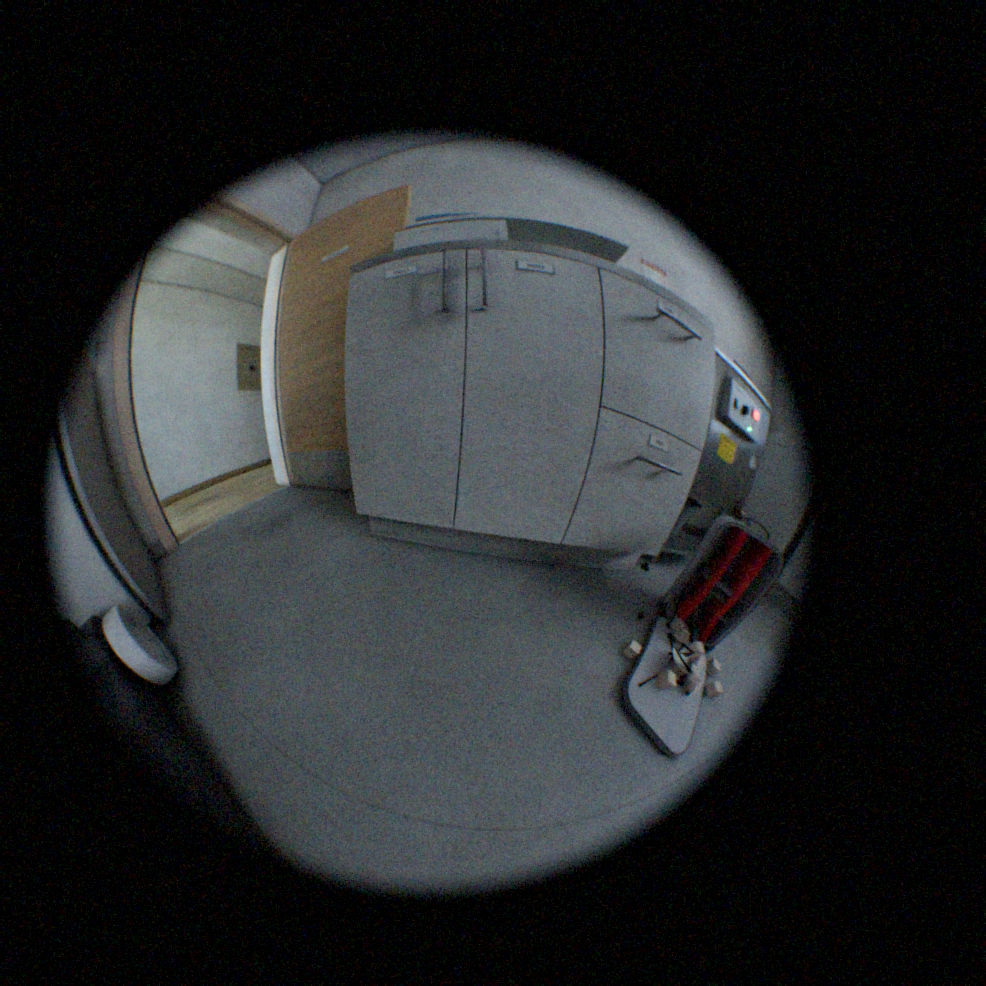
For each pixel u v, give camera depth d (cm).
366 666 27.3
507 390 32.2
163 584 25.4
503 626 35.8
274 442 110.1
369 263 21.0
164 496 81.8
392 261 20.5
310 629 32.3
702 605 16.9
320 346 70.1
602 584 42.9
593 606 36.6
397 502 51.8
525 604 40.8
